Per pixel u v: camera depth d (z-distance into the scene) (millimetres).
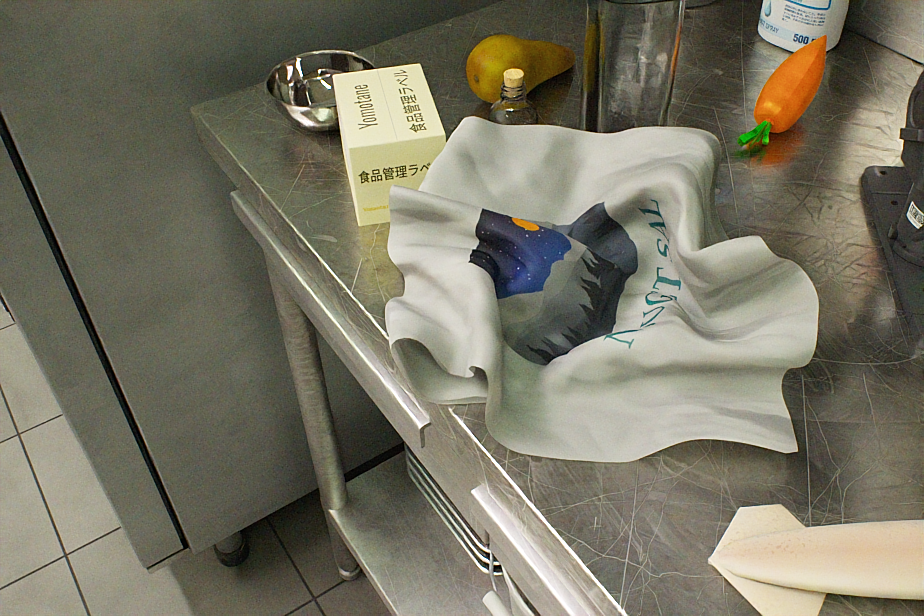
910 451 551
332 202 745
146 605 1409
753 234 702
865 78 864
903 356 607
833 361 605
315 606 1401
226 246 1036
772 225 709
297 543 1481
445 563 1226
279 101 782
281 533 1496
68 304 966
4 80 795
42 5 778
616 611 485
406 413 643
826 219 713
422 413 640
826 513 521
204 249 1021
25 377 1761
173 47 866
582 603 521
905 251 655
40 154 851
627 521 521
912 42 877
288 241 749
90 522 1520
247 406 1207
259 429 1246
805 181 749
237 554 1438
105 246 947
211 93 916
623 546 509
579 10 979
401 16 994
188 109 912
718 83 864
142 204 943
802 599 480
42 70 809
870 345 615
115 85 855
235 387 1174
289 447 1305
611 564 501
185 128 922
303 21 929
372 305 655
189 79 894
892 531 491
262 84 883
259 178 771
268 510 1361
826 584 476
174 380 1107
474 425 574
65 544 1491
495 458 555
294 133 820
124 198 928
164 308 1036
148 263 989
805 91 780
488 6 991
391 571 1220
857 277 664
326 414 1157
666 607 482
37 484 1578
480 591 1195
